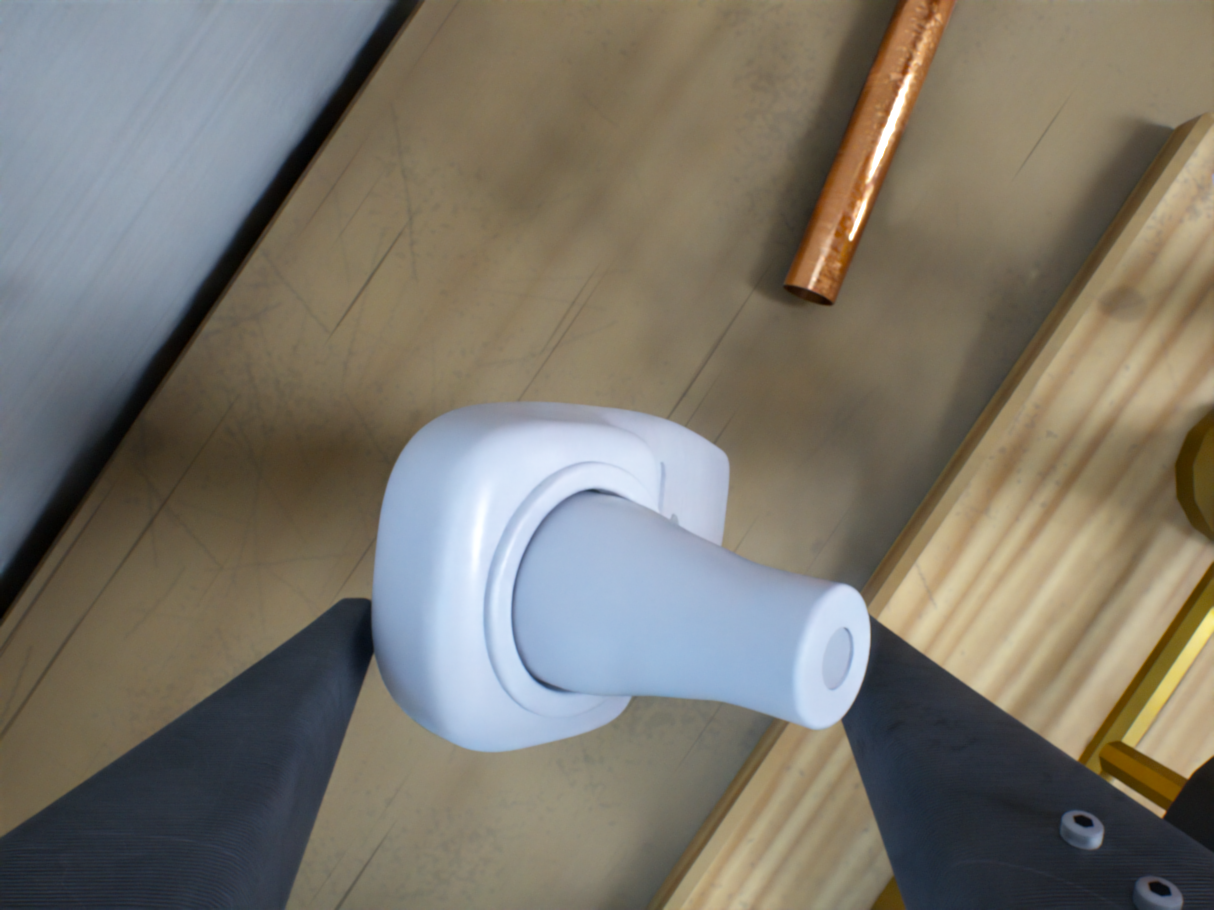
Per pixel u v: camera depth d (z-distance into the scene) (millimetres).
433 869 290
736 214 287
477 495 100
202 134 238
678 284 287
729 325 288
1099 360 277
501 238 283
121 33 187
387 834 289
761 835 277
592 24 282
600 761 291
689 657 93
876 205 289
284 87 262
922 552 276
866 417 292
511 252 283
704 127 285
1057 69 291
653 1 283
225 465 281
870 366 291
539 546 103
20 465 258
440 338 283
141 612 281
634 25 283
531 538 104
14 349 221
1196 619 259
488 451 101
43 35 169
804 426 291
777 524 292
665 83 284
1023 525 278
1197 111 294
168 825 79
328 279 281
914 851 83
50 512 294
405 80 280
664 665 95
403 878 289
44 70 174
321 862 288
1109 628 281
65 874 73
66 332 238
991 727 93
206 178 254
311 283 280
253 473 282
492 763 290
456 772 289
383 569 107
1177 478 279
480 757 289
